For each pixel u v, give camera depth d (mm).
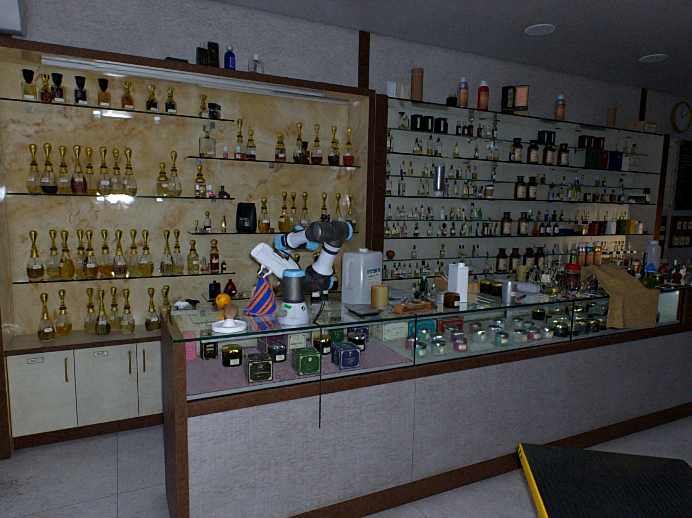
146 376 2706
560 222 4442
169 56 2813
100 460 2421
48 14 2530
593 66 4040
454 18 3066
